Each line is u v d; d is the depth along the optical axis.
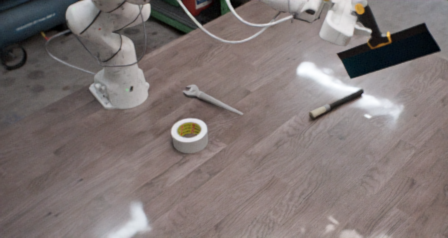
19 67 3.161
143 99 1.753
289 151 1.555
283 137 1.605
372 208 1.379
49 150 1.573
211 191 1.434
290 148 1.565
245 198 1.412
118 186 1.453
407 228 1.326
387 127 1.635
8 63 3.207
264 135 1.613
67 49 3.326
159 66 1.922
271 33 2.099
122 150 1.568
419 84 1.812
